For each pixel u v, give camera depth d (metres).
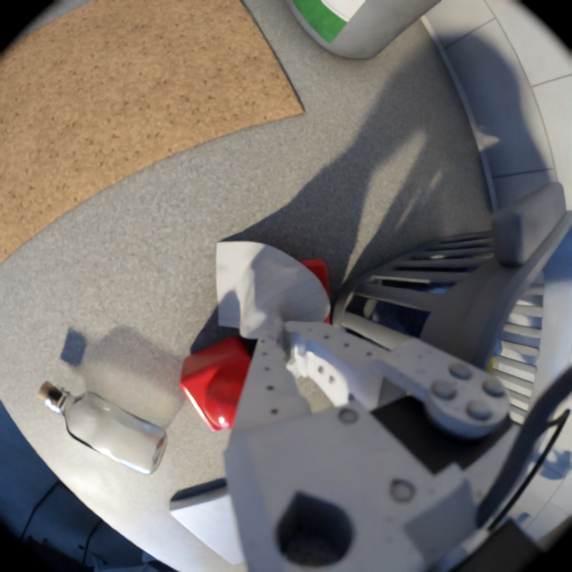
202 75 0.140
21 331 0.124
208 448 0.185
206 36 0.133
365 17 0.116
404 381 0.056
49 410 0.136
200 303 0.169
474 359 0.064
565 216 0.094
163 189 0.150
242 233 0.172
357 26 0.127
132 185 0.143
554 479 0.209
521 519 0.267
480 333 0.065
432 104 0.213
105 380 0.152
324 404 0.214
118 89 0.122
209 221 0.163
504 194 0.245
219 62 0.142
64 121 0.113
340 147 0.185
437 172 0.223
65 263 0.133
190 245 0.162
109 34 0.106
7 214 0.108
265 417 0.058
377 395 0.065
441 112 0.219
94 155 0.127
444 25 0.180
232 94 0.150
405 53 0.194
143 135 0.137
